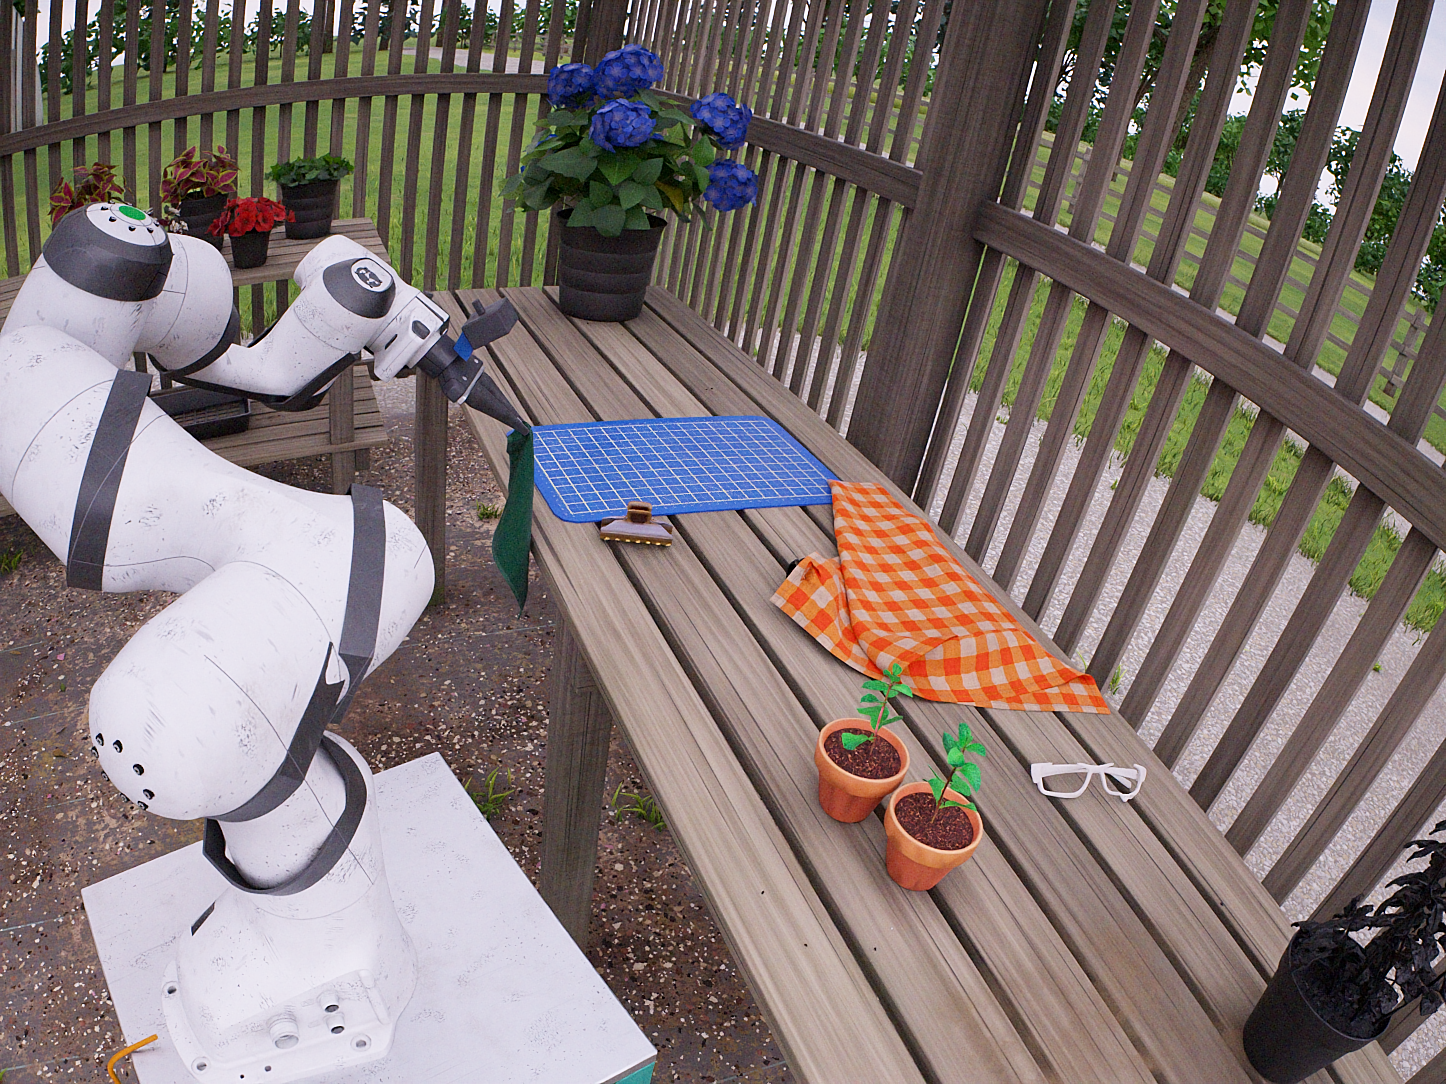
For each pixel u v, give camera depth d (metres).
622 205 1.487
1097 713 1.089
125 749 0.426
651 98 1.442
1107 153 1.007
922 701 1.043
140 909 0.765
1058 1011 0.780
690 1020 1.606
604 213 1.492
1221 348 0.933
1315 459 0.891
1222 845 0.965
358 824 0.607
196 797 0.452
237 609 0.463
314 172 1.974
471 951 0.803
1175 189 0.934
